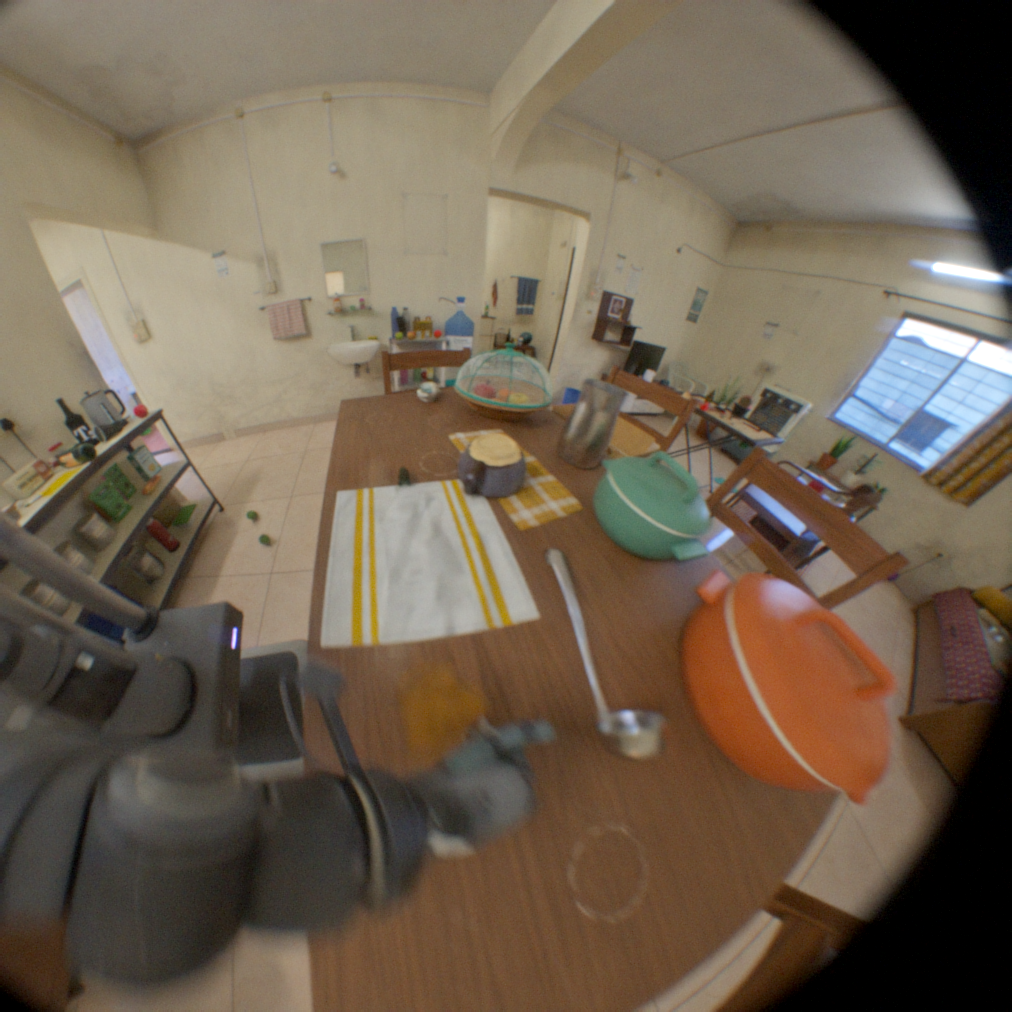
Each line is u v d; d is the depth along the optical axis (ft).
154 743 0.676
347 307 5.754
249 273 4.641
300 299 5.246
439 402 2.596
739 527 1.156
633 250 4.570
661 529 0.796
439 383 6.695
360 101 2.275
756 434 2.776
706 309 5.565
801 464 3.436
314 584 1.053
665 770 0.351
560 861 0.262
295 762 1.381
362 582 1.052
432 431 2.081
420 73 1.791
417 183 3.730
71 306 5.087
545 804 0.391
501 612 0.902
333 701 0.349
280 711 1.699
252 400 7.116
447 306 6.021
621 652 0.689
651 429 2.363
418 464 1.717
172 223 3.245
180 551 3.577
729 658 0.366
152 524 3.120
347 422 2.321
